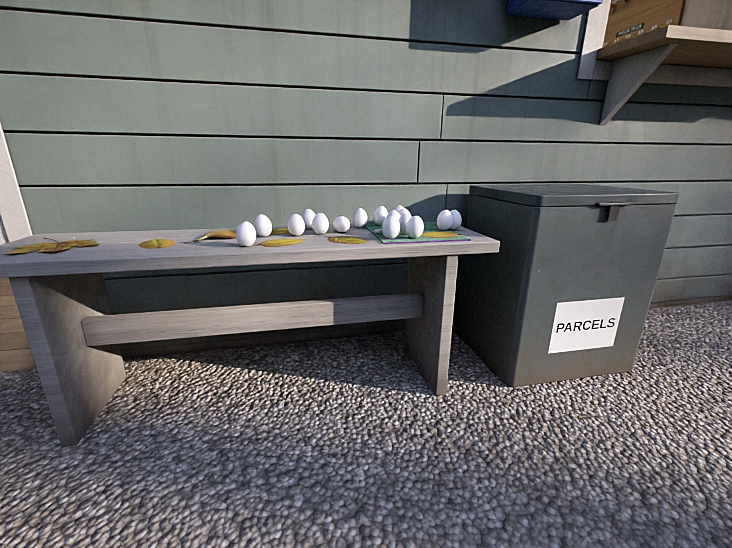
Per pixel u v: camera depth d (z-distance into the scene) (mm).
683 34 998
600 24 1174
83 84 944
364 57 1065
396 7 1044
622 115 1299
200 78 995
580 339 1046
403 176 1198
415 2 1050
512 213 980
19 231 1007
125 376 1084
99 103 963
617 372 1121
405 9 1050
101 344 898
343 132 1114
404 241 866
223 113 1031
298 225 911
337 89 1090
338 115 1097
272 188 1121
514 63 1163
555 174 1312
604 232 952
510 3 1079
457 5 1076
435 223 1108
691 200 1480
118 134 1007
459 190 1254
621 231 962
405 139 1177
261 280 1202
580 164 1321
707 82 1321
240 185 1113
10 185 971
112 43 933
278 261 791
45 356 758
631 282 1023
